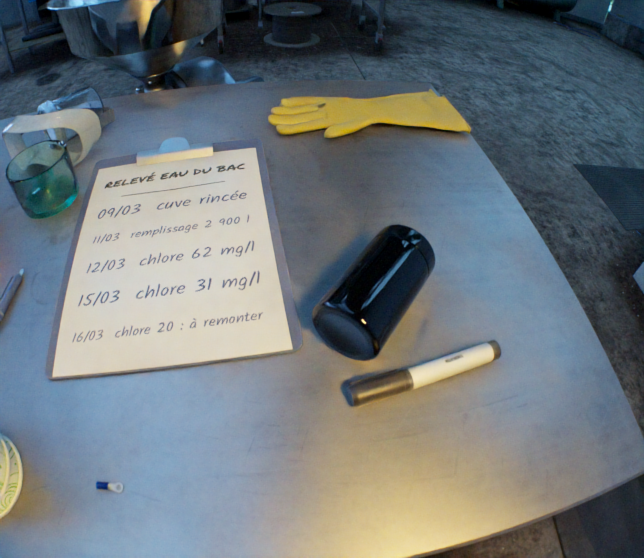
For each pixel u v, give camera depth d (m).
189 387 0.311
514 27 4.601
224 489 0.261
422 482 0.272
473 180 0.513
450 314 0.372
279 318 0.355
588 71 3.789
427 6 4.733
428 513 0.256
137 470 0.262
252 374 0.323
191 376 0.317
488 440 0.293
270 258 0.399
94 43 0.621
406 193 0.483
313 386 0.320
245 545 0.236
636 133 2.826
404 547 0.240
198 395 0.307
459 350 0.347
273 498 0.260
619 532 0.934
